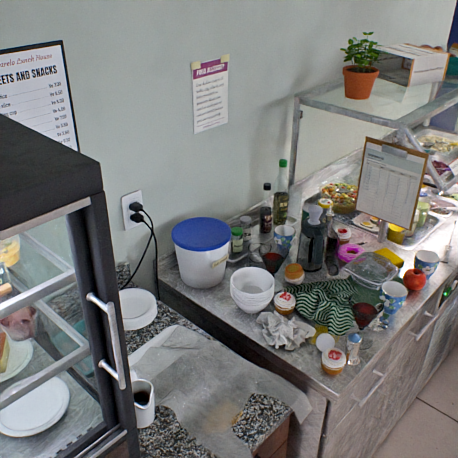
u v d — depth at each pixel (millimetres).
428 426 2185
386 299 1484
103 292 786
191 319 1637
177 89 1487
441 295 1791
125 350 868
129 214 1516
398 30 2379
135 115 1407
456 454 2070
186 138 1590
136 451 1008
